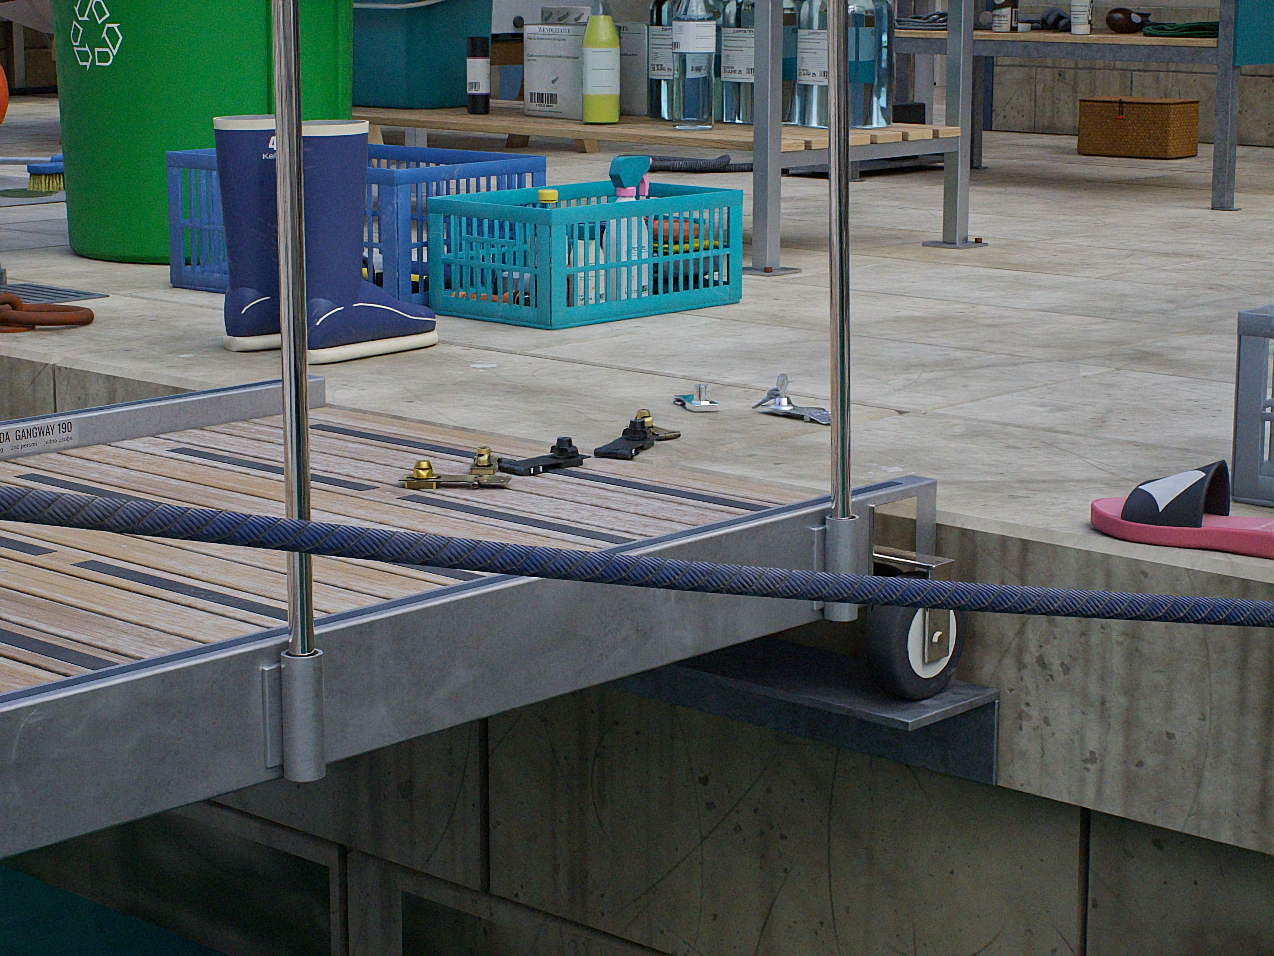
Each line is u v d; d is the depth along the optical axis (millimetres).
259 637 2306
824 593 1264
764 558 2780
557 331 4386
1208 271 5188
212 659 2249
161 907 4210
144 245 5271
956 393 3790
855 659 3101
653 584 1224
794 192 6788
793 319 4528
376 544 1155
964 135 5552
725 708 3256
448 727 2469
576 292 4422
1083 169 7475
